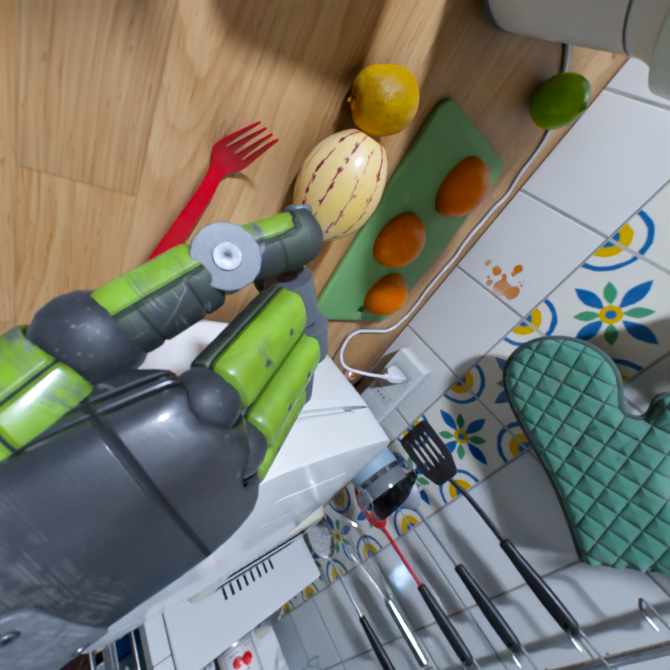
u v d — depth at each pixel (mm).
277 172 274
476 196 387
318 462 252
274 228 82
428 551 633
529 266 506
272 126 246
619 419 386
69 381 61
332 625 821
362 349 630
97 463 56
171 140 217
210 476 69
